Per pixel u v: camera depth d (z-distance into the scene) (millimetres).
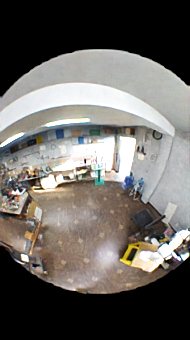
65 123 1718
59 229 1345
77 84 238
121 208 2071
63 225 1483
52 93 218
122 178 3597
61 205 2101
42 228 1203
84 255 823
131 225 1510
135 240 1002
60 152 2795
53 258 538
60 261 530
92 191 2802
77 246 1018
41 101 219
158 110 496
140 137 2019
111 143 3449
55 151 2685
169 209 1203
